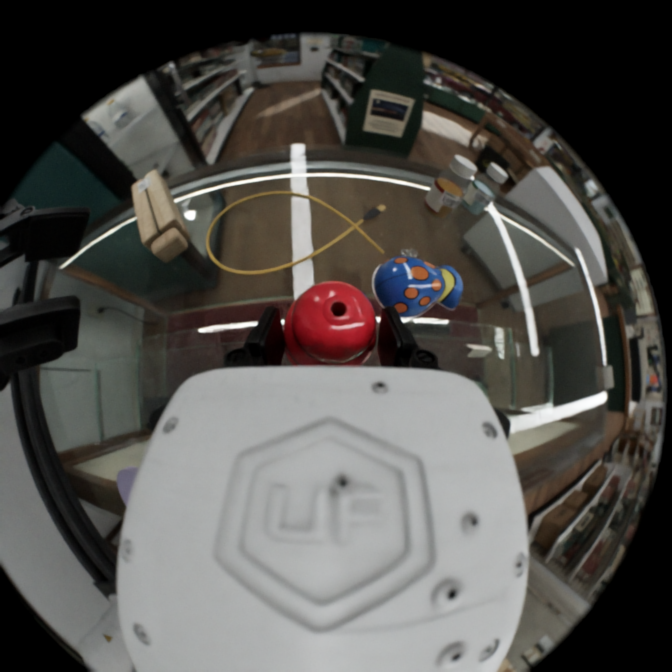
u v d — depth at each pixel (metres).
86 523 0.193
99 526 0.613
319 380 0.058
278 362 0.126
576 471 1.150
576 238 0.264
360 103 0.524
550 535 0.843
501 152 0.802
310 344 0.107
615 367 0.364
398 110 0.520
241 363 0.089
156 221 0.153
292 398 0.054
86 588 0.319
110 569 0.175
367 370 0.060
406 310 0.178
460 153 1.074
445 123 1.042
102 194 0.248
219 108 0.772
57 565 0.236
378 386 0.053
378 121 0.680
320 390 0.055
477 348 0.403
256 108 1.073
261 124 1.090
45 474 0.167
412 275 0.158
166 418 0.053
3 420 0.200
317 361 0.125
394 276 0.164
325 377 0.058
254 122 1.089
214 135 0.936
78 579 0.308
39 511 0.283
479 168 1.037
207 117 0.679
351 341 0.103
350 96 0.568
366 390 0.054
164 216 0.152
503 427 0.066
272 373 0.061
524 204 0.430
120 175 0.226
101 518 0.647
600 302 1.079
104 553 0.190
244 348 0.097
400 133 0.758
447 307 0.192
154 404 0.353
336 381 0.057
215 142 0.985
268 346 0.104
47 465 0.170
